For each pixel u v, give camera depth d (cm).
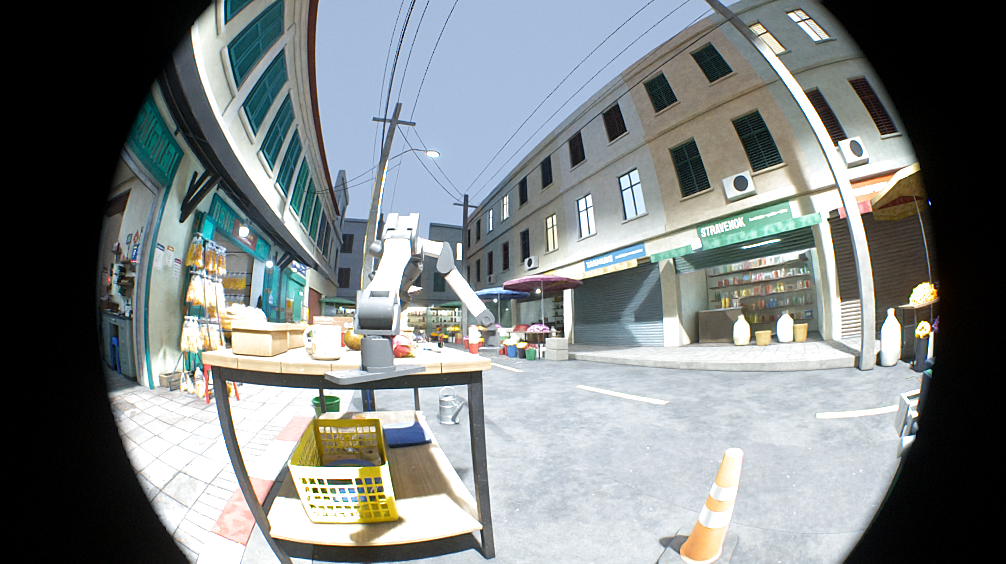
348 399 253.7
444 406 214.9
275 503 44.1
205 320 157.0
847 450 36.3
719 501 45.6
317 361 51.6
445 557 61.3
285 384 45.8
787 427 101.2
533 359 653.6
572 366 525.4
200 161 126.7
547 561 60.9
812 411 100.0
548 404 272.6
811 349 235.7
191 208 129.9
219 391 33.6
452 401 217.3
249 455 82.3
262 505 50.4
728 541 42.3
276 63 204.2
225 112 139.7
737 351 384.5
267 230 380.8
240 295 415.5
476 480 67.5
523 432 196.2
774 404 145.5
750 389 203.6
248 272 453.2
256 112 228.1
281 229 303.3
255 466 75.5
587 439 173.8
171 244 107.0
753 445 102.5
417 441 127.4
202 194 140.1
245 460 75.7
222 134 91.6
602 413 228.5
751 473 77.7
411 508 69.5
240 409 137.8
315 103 458.2
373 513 56.7
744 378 248.6
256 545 25.9
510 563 60.5
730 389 223.5
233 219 268.9
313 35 242.2
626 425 190.8
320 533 41.5
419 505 72.3
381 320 43.6
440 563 57.5
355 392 288.1
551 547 68.8
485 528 64.7
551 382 384.9
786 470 62.9
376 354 40.6
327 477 52.1
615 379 371.2
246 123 211.4
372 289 46.6
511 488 115.2
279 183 445.9
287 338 62.0
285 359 47.7
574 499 101.5
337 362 53.7
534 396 308.8
